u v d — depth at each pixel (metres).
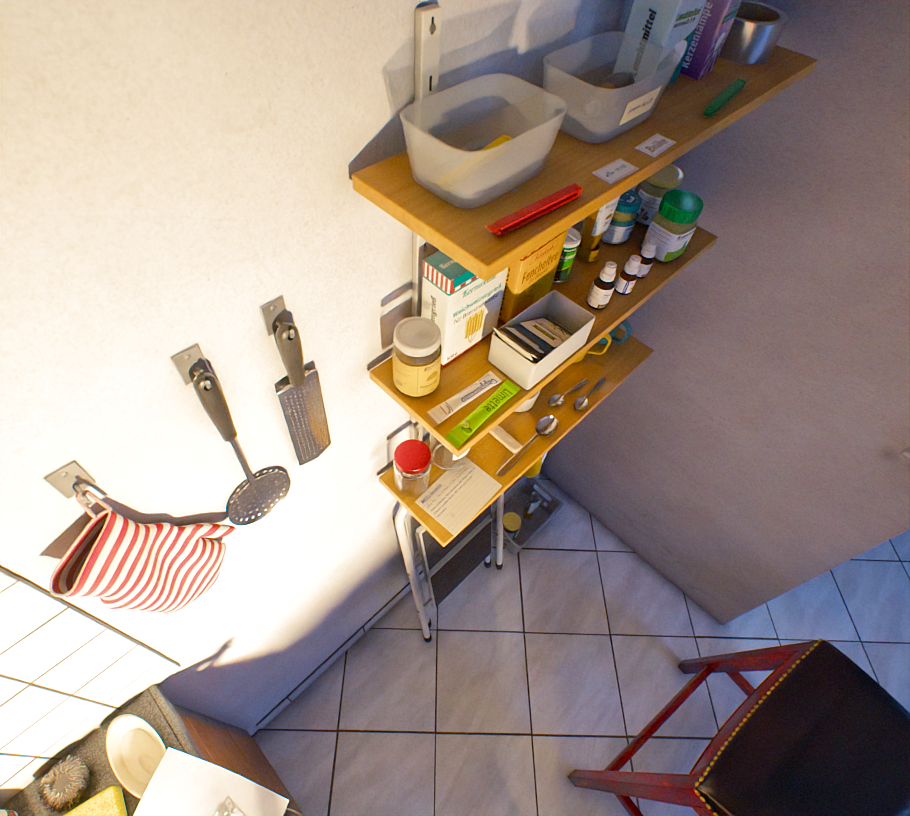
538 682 1.742
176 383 0.555
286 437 0.760
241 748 1.296
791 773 1.018
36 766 0.818
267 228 0.516
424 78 0.525
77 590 0.552
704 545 1.706
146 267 0.453
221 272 0.510
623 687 1.747
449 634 1.814
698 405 1.413
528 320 0.827
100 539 0.565
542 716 1.685
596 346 1.298
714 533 1.641
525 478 2.066
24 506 0.514
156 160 0.406
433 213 0.500
